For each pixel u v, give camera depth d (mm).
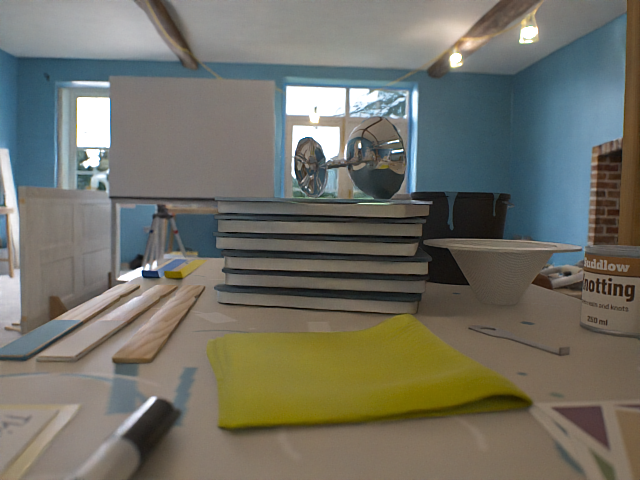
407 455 247
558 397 325
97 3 4968
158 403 256
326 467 234
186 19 5409
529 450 253
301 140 594
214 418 285
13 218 6576
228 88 4322
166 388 328
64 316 503
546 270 1738
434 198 791
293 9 5084
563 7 4805
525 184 6960
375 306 569
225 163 4358
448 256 791
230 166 4363
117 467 201
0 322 3745
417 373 349
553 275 2258
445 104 7321
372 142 603
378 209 558
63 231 3958
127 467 207
